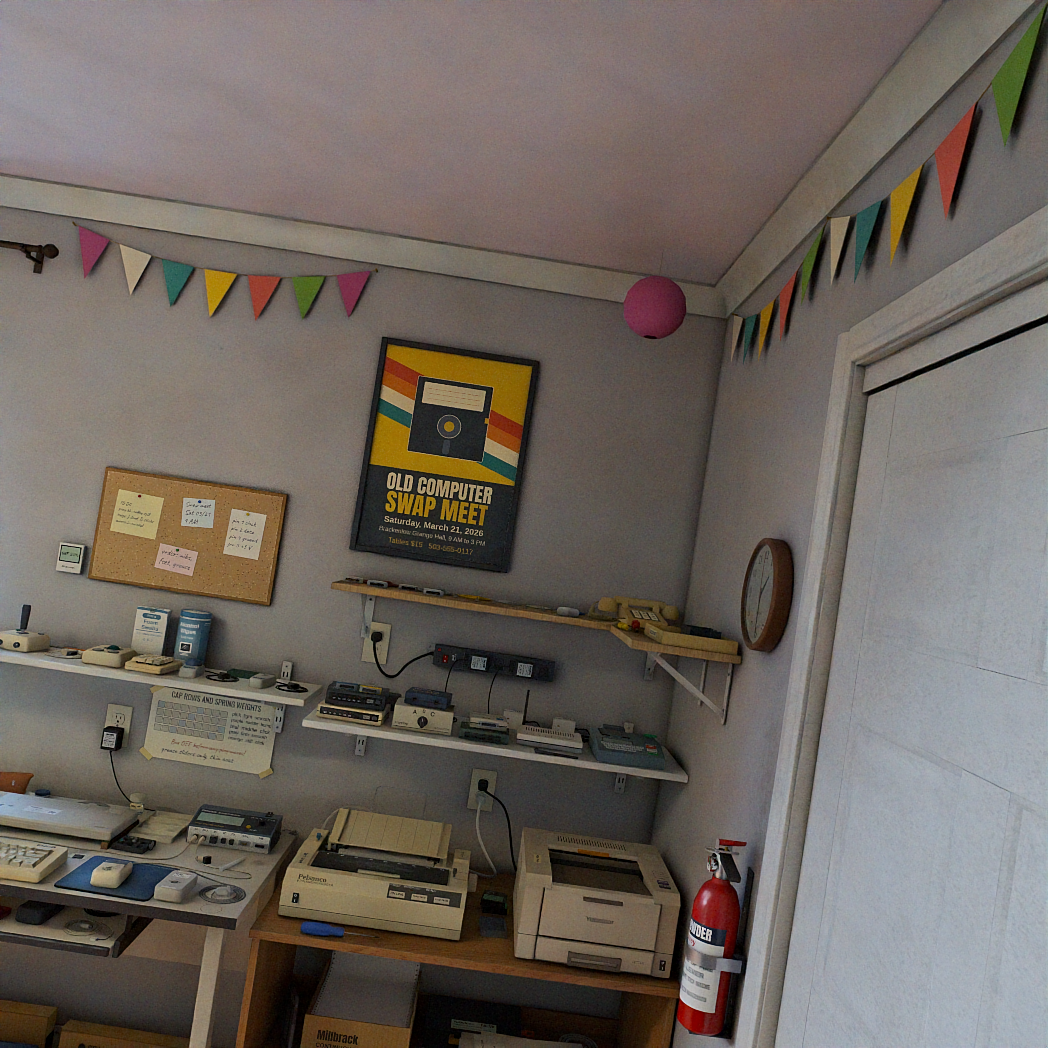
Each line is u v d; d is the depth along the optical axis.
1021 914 0.891
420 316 2.562
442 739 2.205
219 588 2.515
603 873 2.202
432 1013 2.368
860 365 1.501
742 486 2.129
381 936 2.010
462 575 2.549
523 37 1.440
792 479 1.754
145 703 2.519
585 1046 2.395
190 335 2.544
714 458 2.477
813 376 1.720
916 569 1.233
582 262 2.502
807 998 1.368
